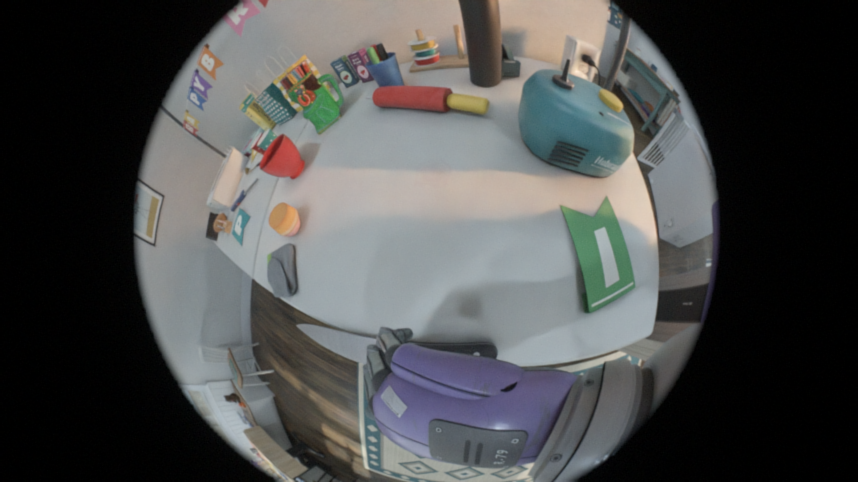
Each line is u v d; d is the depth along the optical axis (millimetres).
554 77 132
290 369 949
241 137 703
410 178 264
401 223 246
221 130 549
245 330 1109
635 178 164
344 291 237
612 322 130
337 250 260
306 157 366
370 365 91
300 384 888
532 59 310
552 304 169
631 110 821
